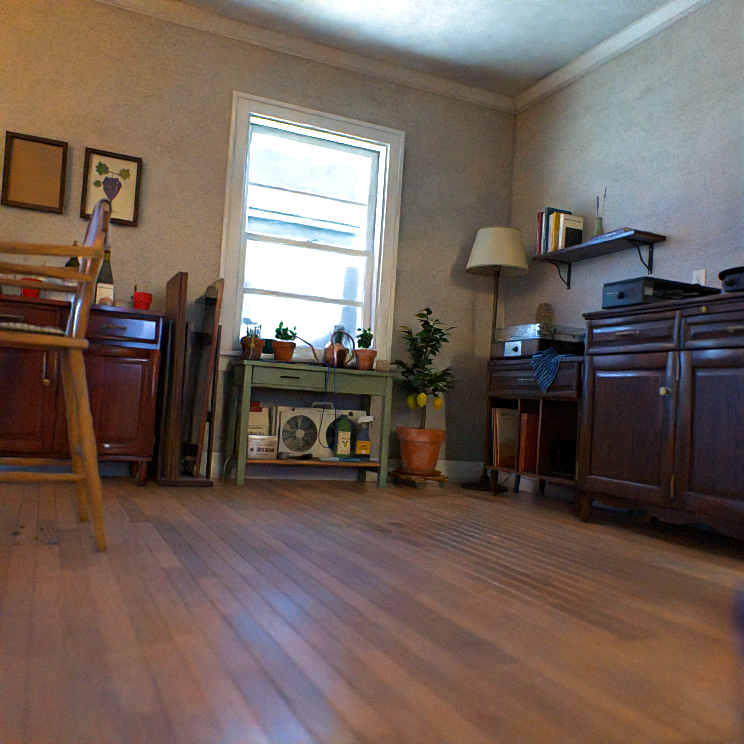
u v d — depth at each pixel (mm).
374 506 3169
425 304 4426
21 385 3099
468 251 4553
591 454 3080
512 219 4652
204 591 1620
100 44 3693
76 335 2018
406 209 4381
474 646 1363
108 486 3261
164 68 3818
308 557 2041
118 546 2029
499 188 4650
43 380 3140
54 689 1052
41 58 3584
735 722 1099
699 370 2607
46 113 3589
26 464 2265
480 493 3967
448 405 4483
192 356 3858
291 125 4096
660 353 2766
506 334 4613
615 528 3004
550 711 1088
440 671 1221
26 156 3540
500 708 1086
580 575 2048
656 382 2776
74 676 1103
